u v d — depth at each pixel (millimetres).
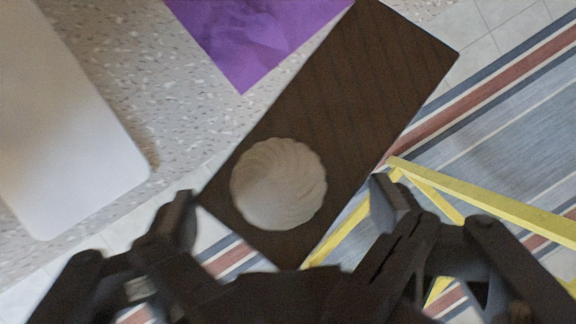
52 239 441
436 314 1500
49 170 426
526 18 1385
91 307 135
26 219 431
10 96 413
